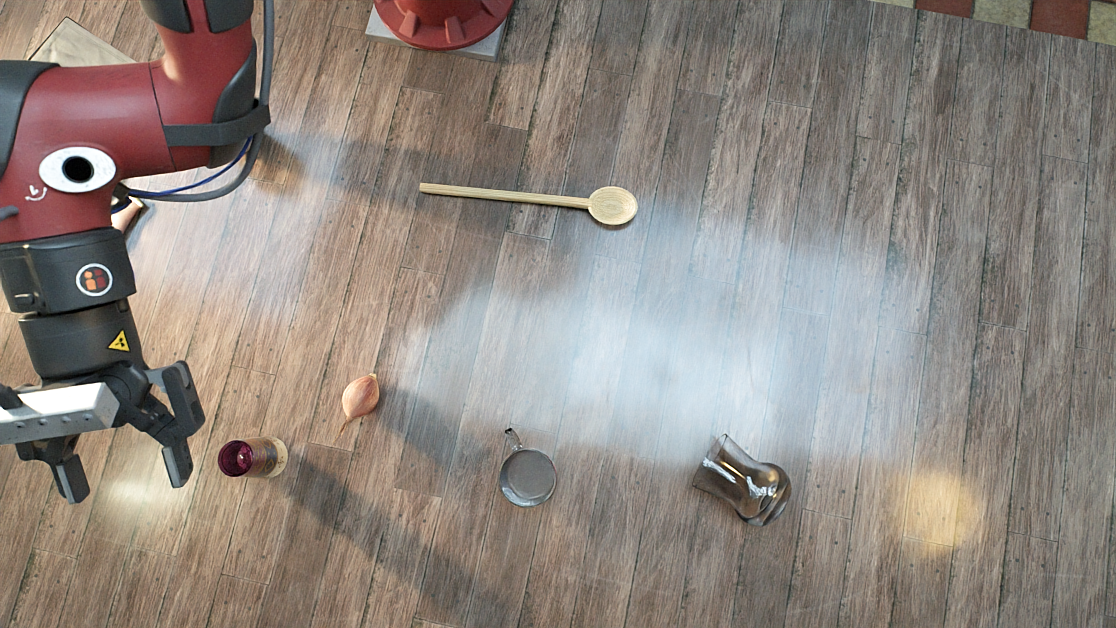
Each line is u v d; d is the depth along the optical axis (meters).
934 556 0.849
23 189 0.472
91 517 0.887
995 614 0.835
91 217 0.508
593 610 0.850
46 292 0.474
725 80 0.970
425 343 0.915
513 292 0.924
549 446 0.887
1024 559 0.845
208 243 0.949
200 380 0.915
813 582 0.848
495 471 0.883
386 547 0.870
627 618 0.847
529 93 0.975
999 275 0.909
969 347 0.894
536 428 0.891
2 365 0.927
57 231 0.489
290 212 0.954
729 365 0.899
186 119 0.507
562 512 0.872
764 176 0.943
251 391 0.911
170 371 0.544
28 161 0.470
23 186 0.471
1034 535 0.850
